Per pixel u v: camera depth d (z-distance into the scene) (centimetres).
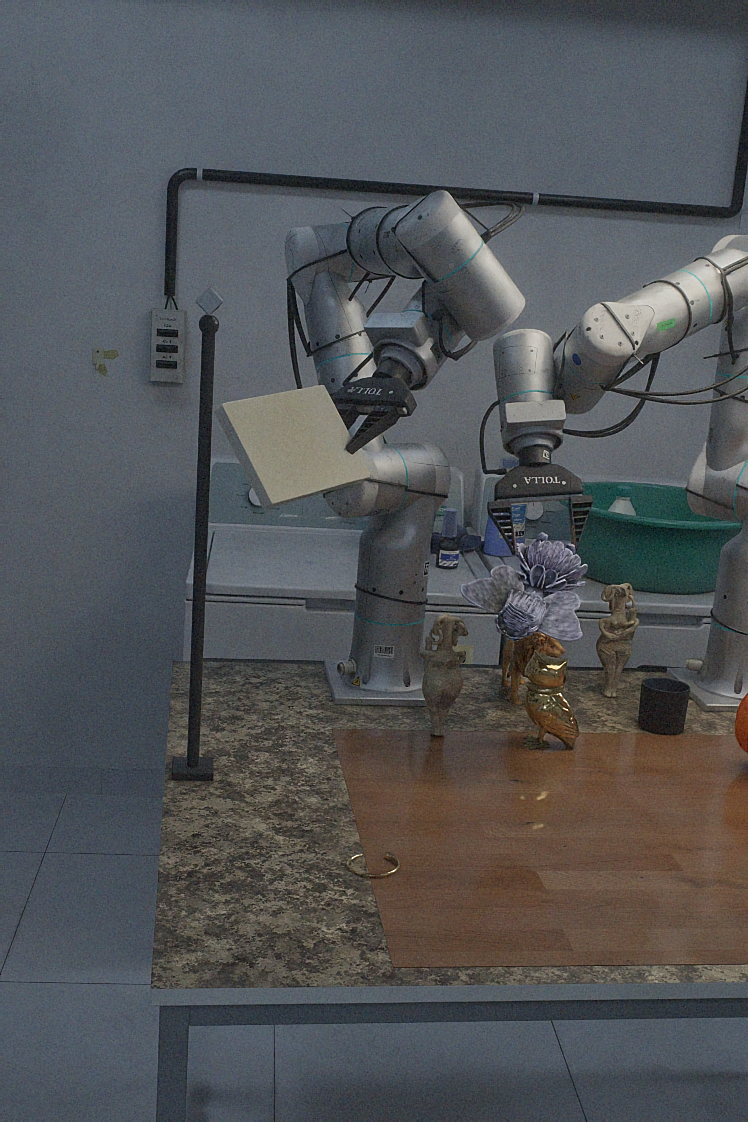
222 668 233.4
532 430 203.5
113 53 332.4
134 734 378.9
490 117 343.1
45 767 378.5
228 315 350.9
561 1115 254.5
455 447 364.5
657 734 215.7
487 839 173.2
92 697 375.2
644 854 172.0
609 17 339.0
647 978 142.7
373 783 188.5
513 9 336.8
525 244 351.9
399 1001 138.4
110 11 329.9
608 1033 282.4
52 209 340.9
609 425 366.2
